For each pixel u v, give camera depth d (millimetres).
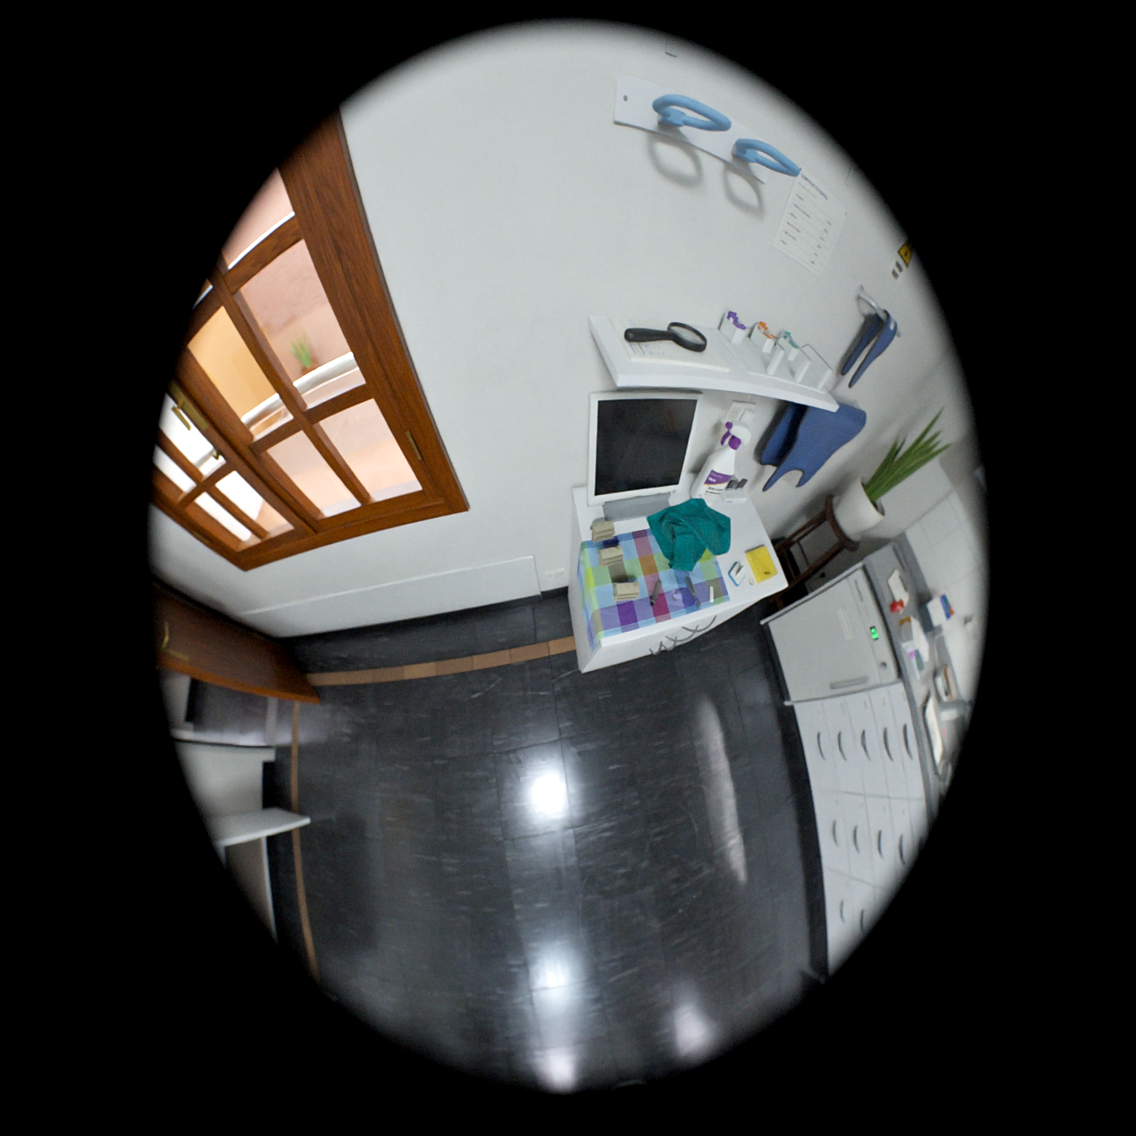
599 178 239
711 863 947
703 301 404
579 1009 609
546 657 1405
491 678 1343
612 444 617
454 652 1387
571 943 791
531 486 760
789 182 196
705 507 745
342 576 878
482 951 738
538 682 1348
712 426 693
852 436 635
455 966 675
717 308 414
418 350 386
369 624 1305
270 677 873
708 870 932
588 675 1374
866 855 508
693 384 353
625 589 599
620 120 171
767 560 681
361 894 753
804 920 675
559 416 587
